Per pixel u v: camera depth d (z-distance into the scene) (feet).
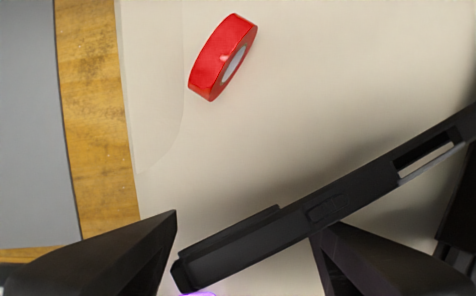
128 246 0.319
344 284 0.370
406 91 0.990
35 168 1.137
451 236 0.846
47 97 1.127
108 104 1.137
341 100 1.001
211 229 1.031
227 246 0.387
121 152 1.139
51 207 1.138
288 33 1.002
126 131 1.136
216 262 0.384
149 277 0.380
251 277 1.030
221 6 1.009
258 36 1.007
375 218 1.006
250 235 0.388
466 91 0.979
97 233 1.152
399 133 0.995
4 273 1.131
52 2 1.119
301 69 1.004
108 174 1.144
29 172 1.139
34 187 1.139
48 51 1.122
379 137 0.999
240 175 1.022
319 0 0.994
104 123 1.139
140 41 1.027
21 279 0.230
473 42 0.971
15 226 1.149
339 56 0.997
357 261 0.302
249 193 1.023
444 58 0.980
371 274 0.272
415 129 0.992
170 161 1.032
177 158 1.031
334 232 0.366
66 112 1.145
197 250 0.396
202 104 1.022
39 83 1.127
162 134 1.032
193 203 1.031
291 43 1.003
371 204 1.006
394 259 0.282
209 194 1.028
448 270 0.247
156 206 1.037
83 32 1.134
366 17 0.988
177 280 0.399
